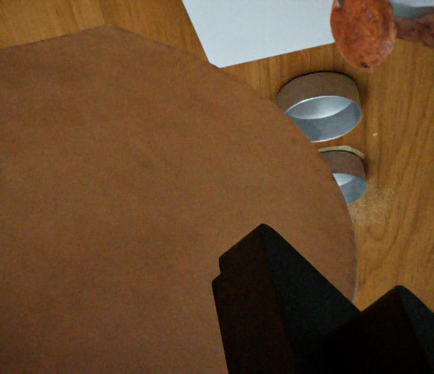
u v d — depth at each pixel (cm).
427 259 79.9
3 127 14.4
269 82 57.6
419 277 82.7
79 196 13.3
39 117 14.7
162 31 52.9
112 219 13.0
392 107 60.9
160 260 12.4
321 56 56.0
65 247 12.4
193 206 13.4
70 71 15.9
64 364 10.9
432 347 8.8
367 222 73.5
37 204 13.0
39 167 13.7
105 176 13.7
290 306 8.9
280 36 49.9
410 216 73.3
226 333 9.2
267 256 9.3
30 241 12.4
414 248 77.9
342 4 46.8
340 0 47.9
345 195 67.6
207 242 12.8
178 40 53.6
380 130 63.0
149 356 11.1
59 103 15.1
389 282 83.0
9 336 11.1
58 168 13.7
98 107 15.1
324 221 13.5
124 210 13.2
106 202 13.2
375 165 66.6
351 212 72.0
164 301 11.8
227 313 9.4
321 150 64.4
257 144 14.8
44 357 10.9
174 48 16.9
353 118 59.3
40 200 13.1
